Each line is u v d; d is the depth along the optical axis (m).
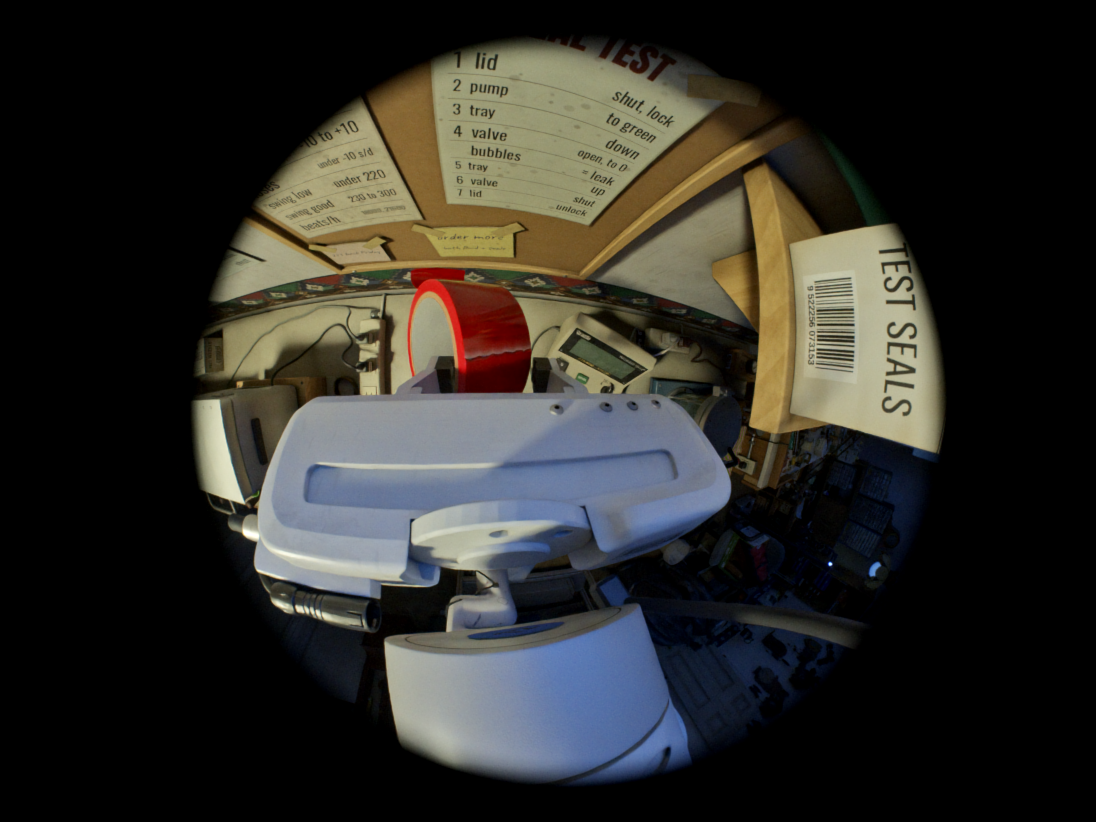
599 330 0.431
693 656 1.286
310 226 0.107
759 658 1.108
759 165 0.072
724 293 0.335
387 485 0.061
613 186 0.130
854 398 0.063
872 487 1.168
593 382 0.535
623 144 0.087
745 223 0.145
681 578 1.726
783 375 0.094
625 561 1.988
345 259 0.192
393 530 0.050
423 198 0.132
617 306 0.541
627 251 0.259
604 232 0.205
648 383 0.627
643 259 0.275
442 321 0.166
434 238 0.202
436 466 0.070
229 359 0.236
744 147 0.061
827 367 0.076
